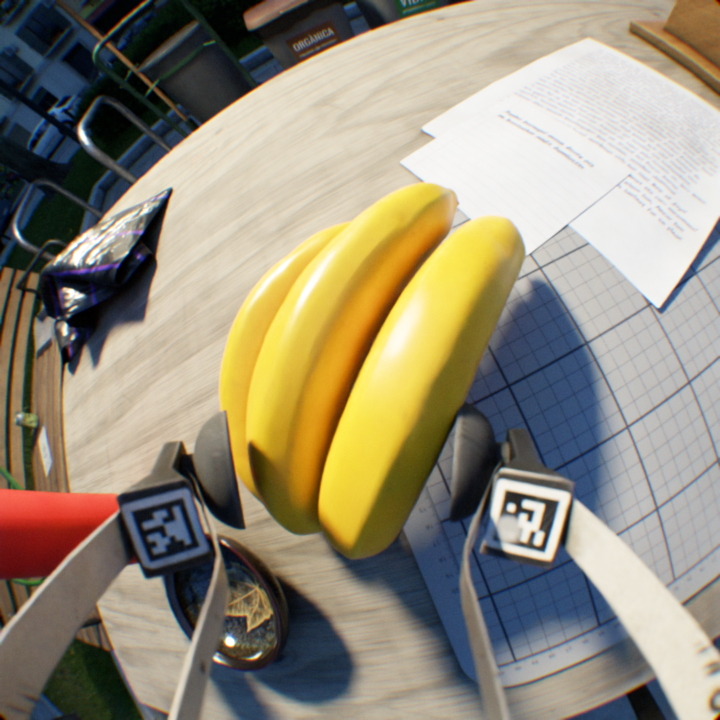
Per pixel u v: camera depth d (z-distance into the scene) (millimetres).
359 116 260
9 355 1009
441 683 134
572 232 170
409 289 111
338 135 261
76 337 349
